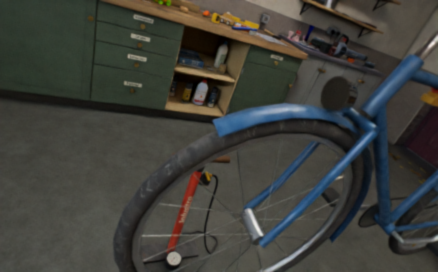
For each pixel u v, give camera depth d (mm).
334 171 594
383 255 1750
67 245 1123
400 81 553
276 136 525
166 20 1826
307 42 3144
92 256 1119
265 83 2415
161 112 2294
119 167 1619
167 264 1162
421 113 3684
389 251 1806
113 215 1321
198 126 2390
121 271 590
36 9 1548
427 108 3668
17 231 1104
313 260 1512
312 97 2963
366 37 3412
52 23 1611
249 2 2643
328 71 2830
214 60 2686
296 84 2779
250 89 2396
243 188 1856
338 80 523
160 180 477
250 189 1873
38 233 1125
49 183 1352
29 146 1516
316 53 2613
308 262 1488
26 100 1865
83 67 1807
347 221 855
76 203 1307
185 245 1303
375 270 1610
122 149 1771
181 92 2611
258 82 2383
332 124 569
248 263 1351
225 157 1018
